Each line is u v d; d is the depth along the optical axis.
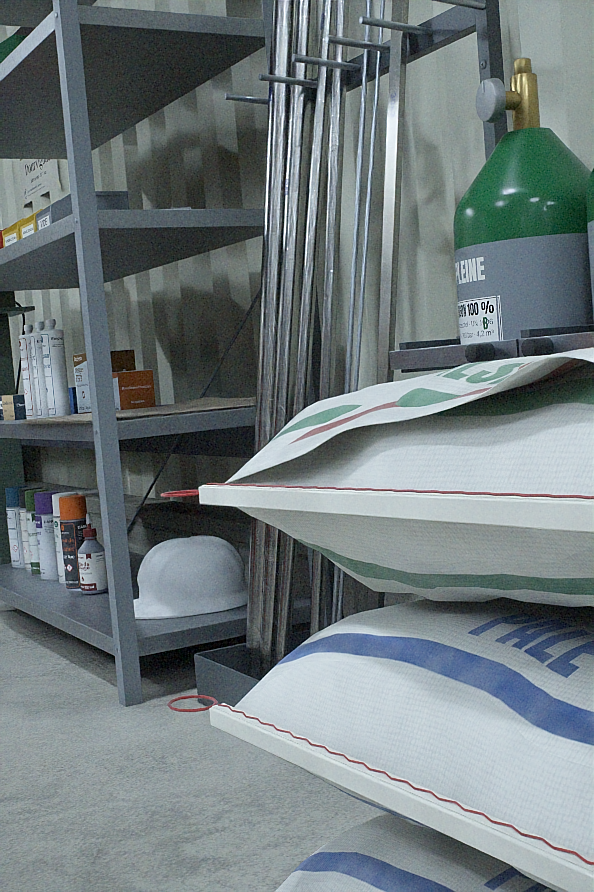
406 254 2.186
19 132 2.901
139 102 2.694
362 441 0.681
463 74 1.986
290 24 2.118
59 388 2.674
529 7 1.829
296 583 2.458
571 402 0.535
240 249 2.829
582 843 0.500
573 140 1.785
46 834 1.557
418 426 0.620
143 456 3.450
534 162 1.420
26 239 2.372
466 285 1.461
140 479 3.569
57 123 2.837
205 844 1.480
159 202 3.171
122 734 1.973
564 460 0.513
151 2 3.130
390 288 1.798
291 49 2.120
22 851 1.506
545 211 1.391
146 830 1.542
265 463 0.761
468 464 0.572
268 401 2.115
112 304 3.540
